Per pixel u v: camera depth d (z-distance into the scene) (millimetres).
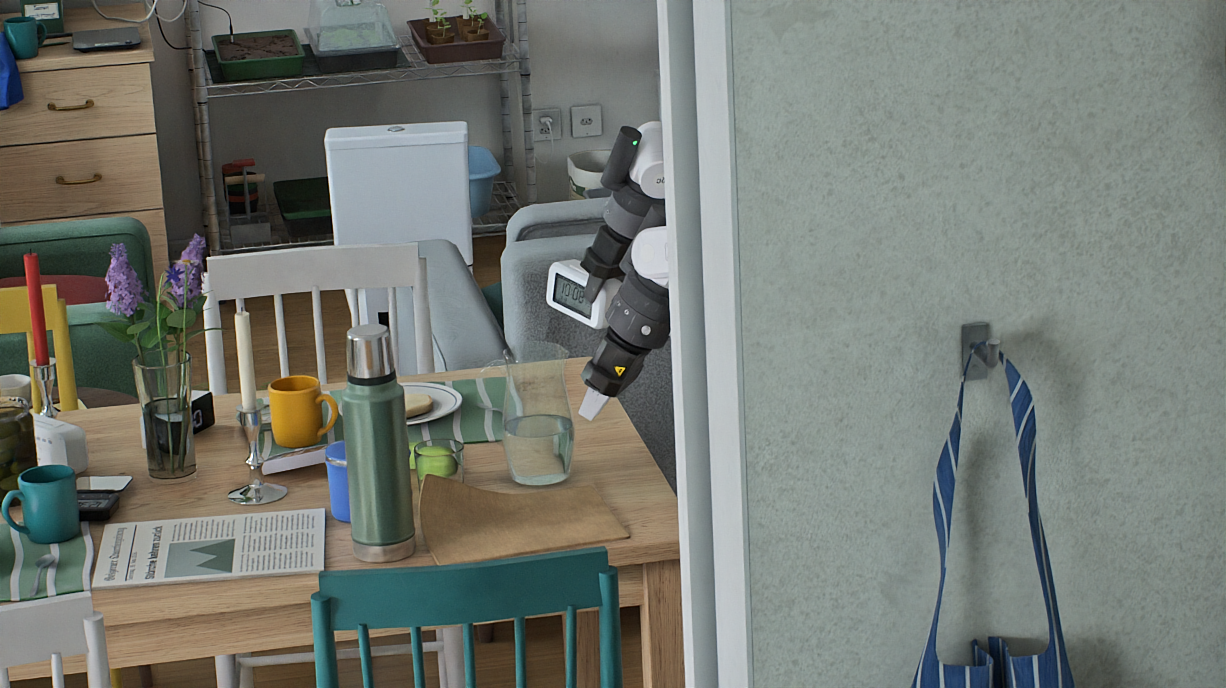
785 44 2349
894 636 2525
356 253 5137
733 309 2411
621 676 3809
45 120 7412
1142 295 2474
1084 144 2424
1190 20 2409
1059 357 2477
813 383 2441
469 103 8290
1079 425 2499
